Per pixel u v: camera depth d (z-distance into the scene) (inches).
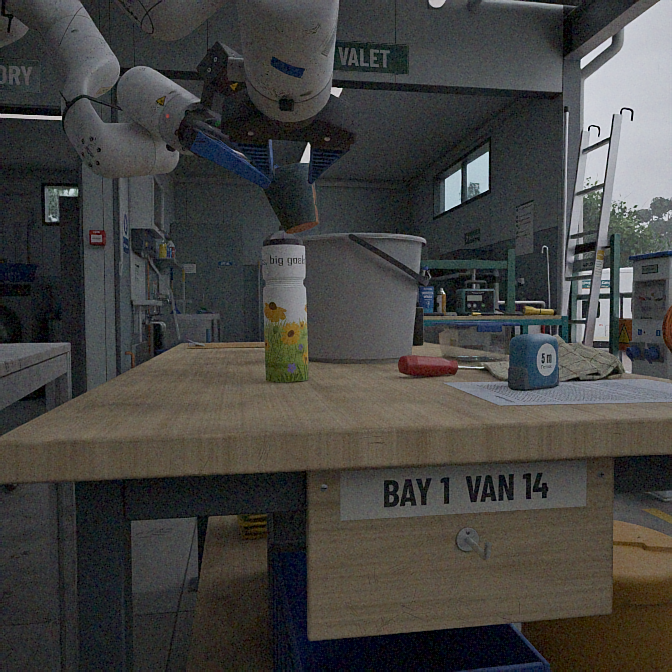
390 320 45.69
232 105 22.83
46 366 37.12
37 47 142.41
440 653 42.50
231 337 272.39
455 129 221.99
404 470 21.83
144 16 16.93
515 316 123.71
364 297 44.87
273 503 21.63
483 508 22.36
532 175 180.82
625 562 47.31
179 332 198.02
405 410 23.62
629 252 1266.58
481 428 20.66
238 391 29.69
